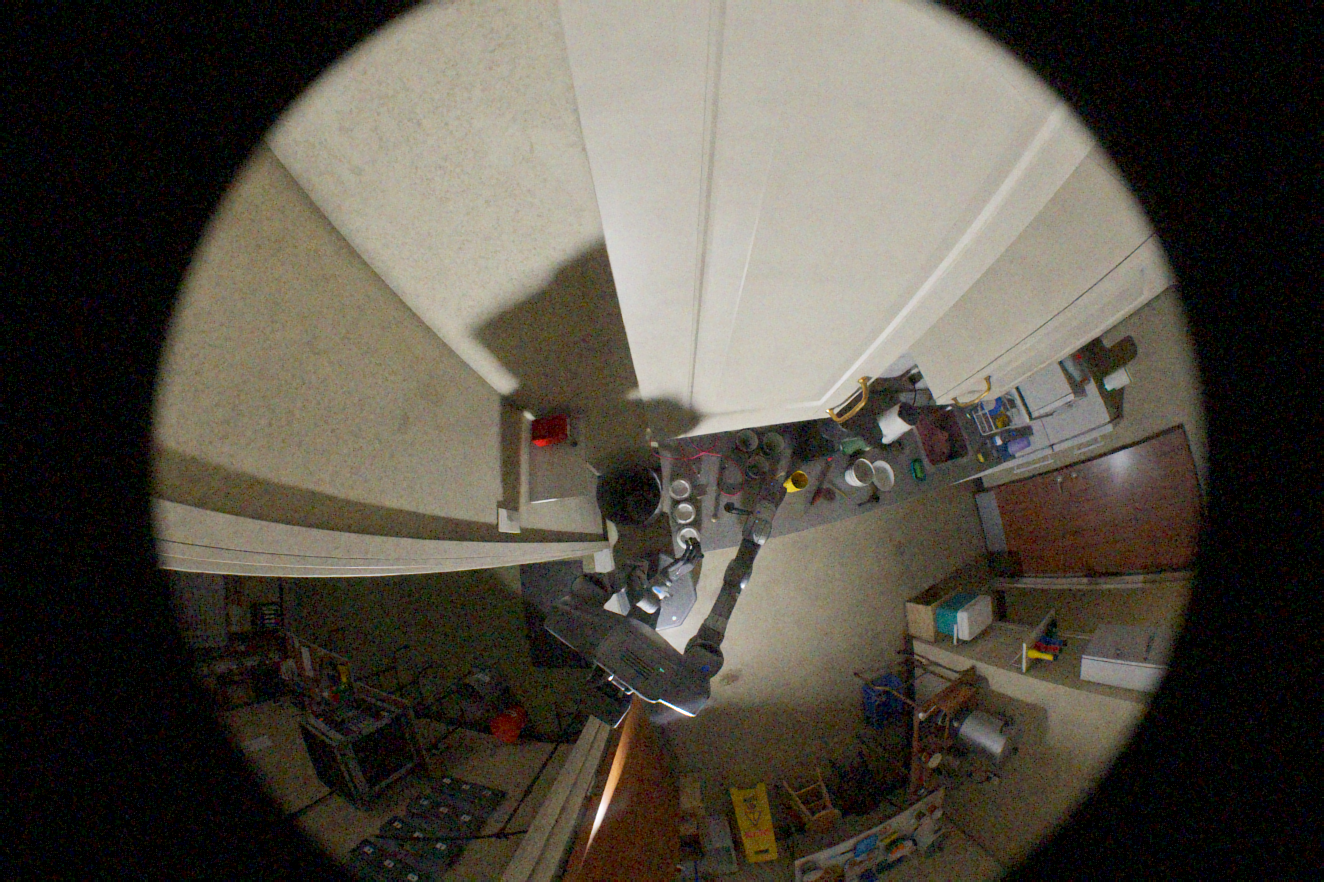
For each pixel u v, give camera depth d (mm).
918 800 595
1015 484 1417
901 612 1640
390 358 332
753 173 114
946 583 1681
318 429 193
